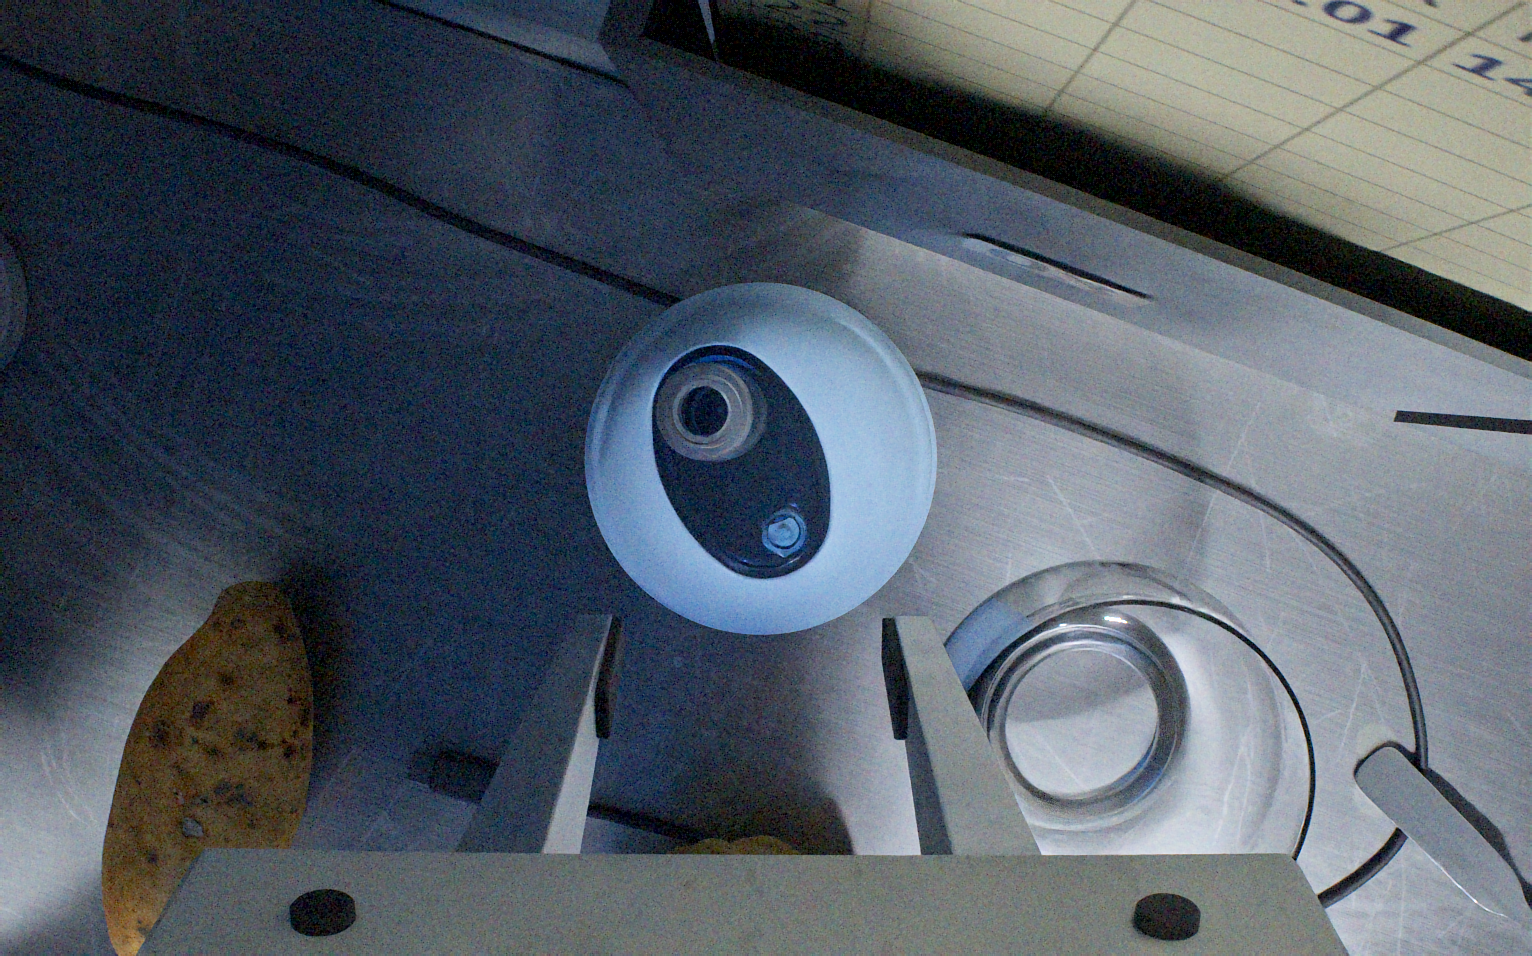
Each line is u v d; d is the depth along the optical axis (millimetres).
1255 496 484
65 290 487
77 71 479
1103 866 171
